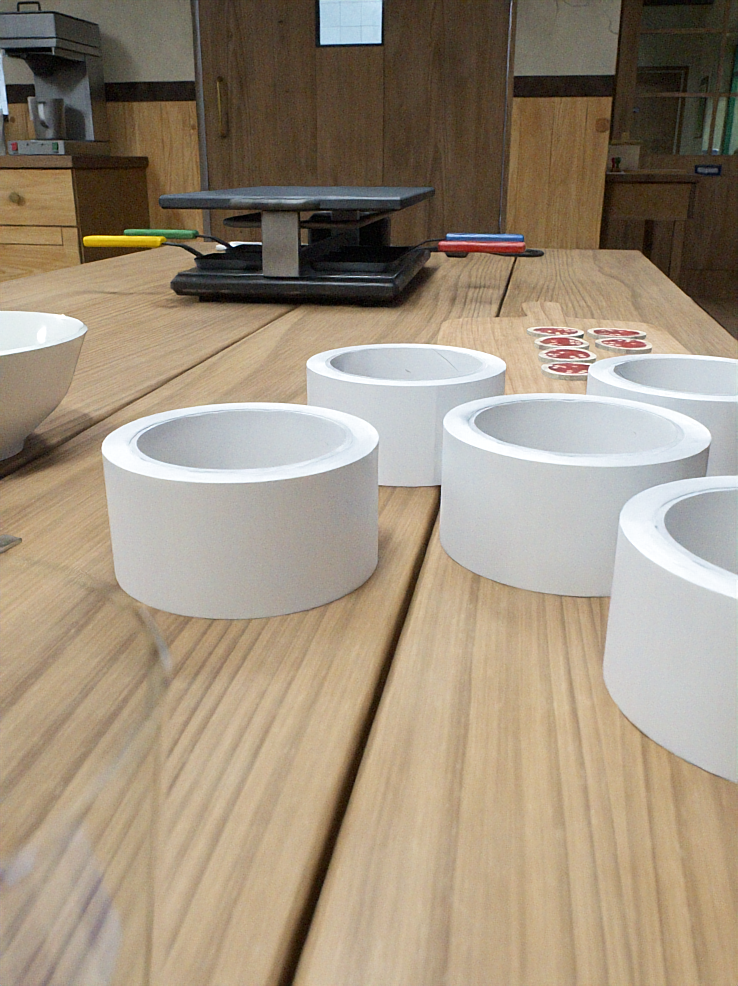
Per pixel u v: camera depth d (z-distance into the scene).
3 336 0.508
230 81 3.394
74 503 0.398
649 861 0.194
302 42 3.298
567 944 0.173
